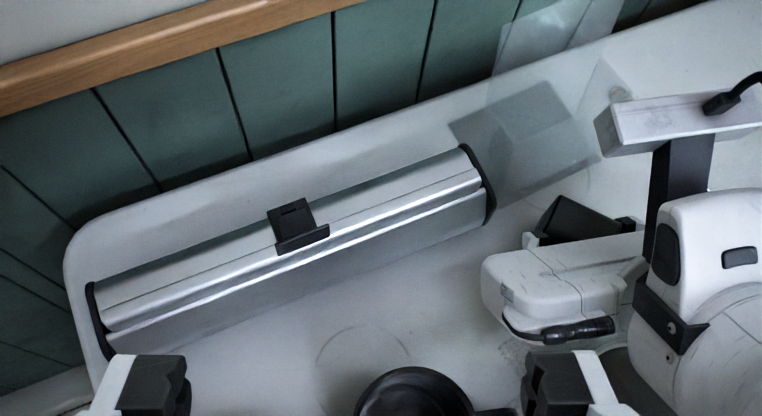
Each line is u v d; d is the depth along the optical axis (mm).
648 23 654
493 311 439
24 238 582
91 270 529
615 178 585
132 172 558
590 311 399
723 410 302
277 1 427
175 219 549
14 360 856
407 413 494
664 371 341
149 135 519
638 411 493
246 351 512
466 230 544
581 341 529
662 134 352
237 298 476
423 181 508
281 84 530
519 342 526
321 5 449
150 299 440
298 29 475
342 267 501
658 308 342
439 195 481
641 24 654
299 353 513
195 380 502
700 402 319
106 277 528
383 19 508
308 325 522
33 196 529
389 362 514
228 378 504
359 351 516
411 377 441
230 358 509
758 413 280
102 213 601
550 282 410
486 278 440
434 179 509
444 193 481
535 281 412
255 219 553
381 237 495
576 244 457
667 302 343
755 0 671
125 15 405
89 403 1110
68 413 1033
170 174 588
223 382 502
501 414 420
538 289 402
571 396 131
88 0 382
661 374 345
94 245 537
